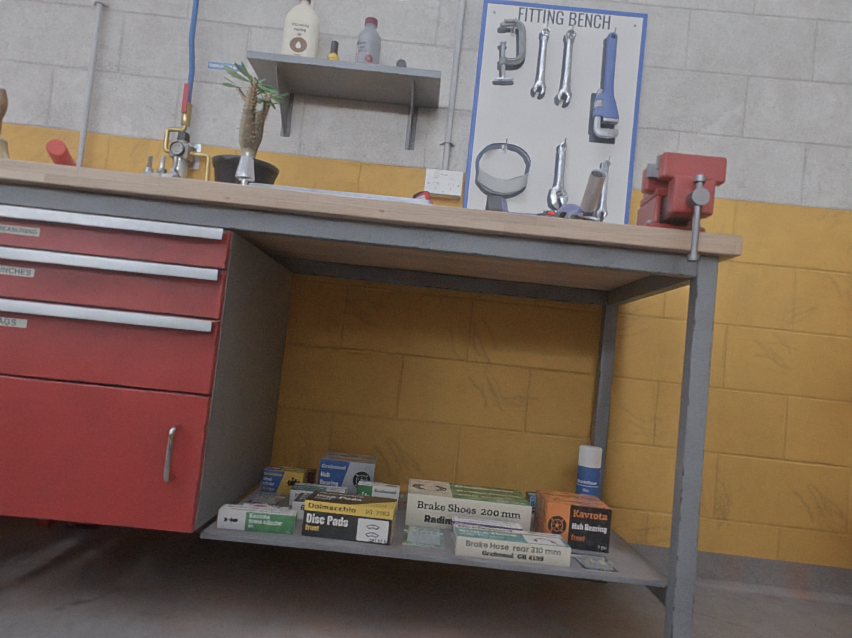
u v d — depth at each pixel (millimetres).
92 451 1291
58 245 1316
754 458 2006
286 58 1855
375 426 2009
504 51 2030
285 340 2025
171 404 1297
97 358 1302
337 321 2029
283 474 1744
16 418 1295
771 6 2094
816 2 2095
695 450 1294
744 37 2088
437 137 2066
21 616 1304
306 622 1400
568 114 2053
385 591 1632
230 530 1355
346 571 1751
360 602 1543
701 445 1294
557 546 1348
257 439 1735
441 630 1431
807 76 2080
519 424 2011
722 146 2066
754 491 2000
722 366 2023
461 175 2012
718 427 2012
